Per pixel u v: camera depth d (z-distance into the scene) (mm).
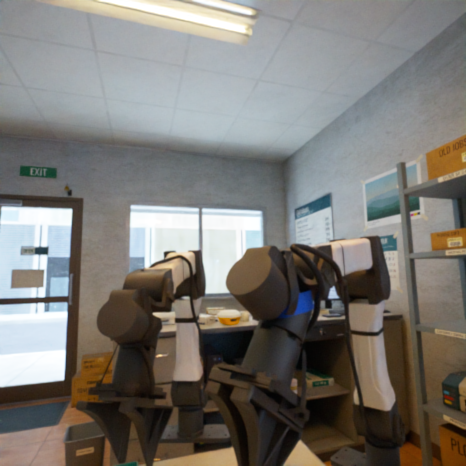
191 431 759
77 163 3503
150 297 490
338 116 3097
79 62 2251
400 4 1824
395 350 2201
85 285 3375
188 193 3846
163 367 1725
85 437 1974
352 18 1917
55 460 2092
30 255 3273
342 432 2171
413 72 2243
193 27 1844
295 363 341
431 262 2079
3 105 2778
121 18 1739
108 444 2279
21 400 3089
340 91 2681
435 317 2045
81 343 3295
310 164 3598
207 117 3068
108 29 1959
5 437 2415
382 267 577
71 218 3428
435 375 2038
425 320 2116
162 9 1736
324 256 377
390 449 585
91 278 3401
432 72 2096
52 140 3445
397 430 568
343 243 506
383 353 603
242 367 338
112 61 2248
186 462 673
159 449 1668
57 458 2115
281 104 2864
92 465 1802
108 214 3535
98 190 3534
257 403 290
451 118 1961
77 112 2922
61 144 3477
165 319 1987
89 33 1987
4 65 2264
